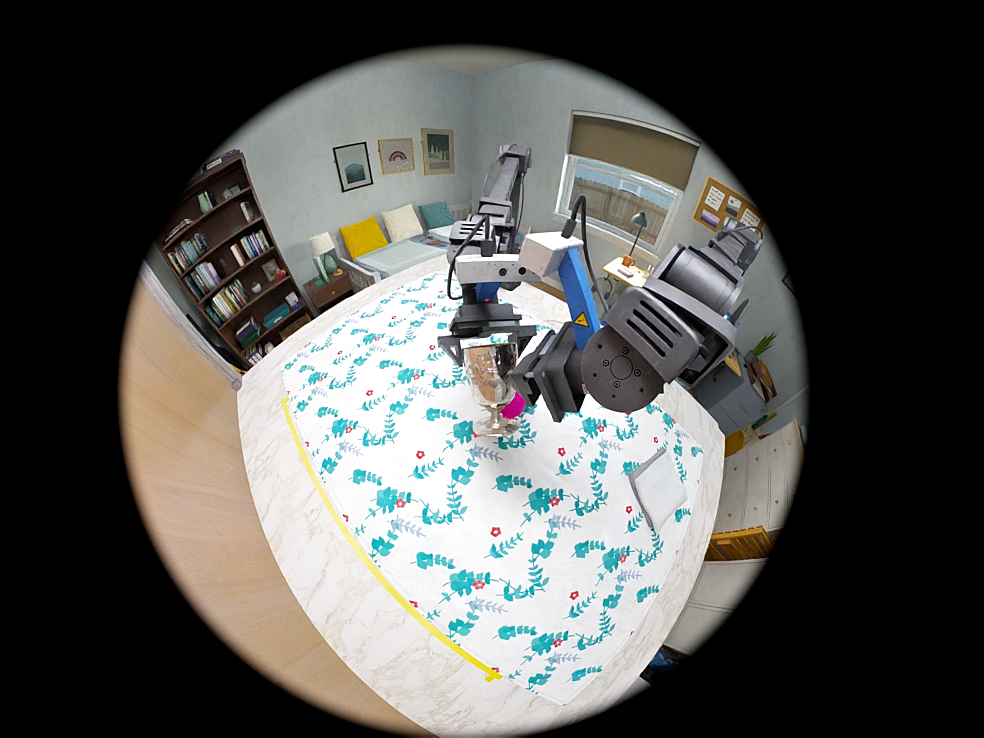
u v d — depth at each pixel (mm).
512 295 808
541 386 188
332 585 285
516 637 234
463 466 446
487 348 263
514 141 1255
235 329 1237
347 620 241
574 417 503
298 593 255
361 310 780
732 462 839
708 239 701
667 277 100
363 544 346
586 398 534
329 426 498
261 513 349
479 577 316
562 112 725
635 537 322
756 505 403
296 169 788
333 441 475
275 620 152
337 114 587
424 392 553
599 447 455
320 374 598
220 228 633
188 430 240
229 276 830
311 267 1551
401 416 515
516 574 316
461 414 512
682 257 85
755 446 632
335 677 121
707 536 262
